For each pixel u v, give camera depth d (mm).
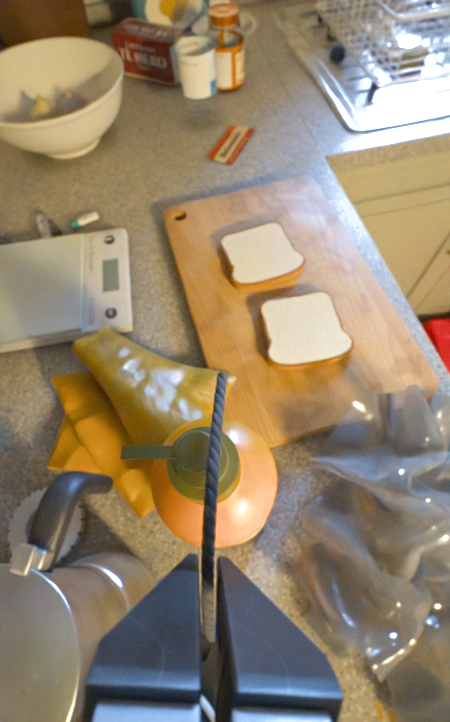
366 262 496
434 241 945
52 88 652
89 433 370
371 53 751
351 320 434
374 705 290
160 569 340
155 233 537
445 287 1163
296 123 645
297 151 610
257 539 348
